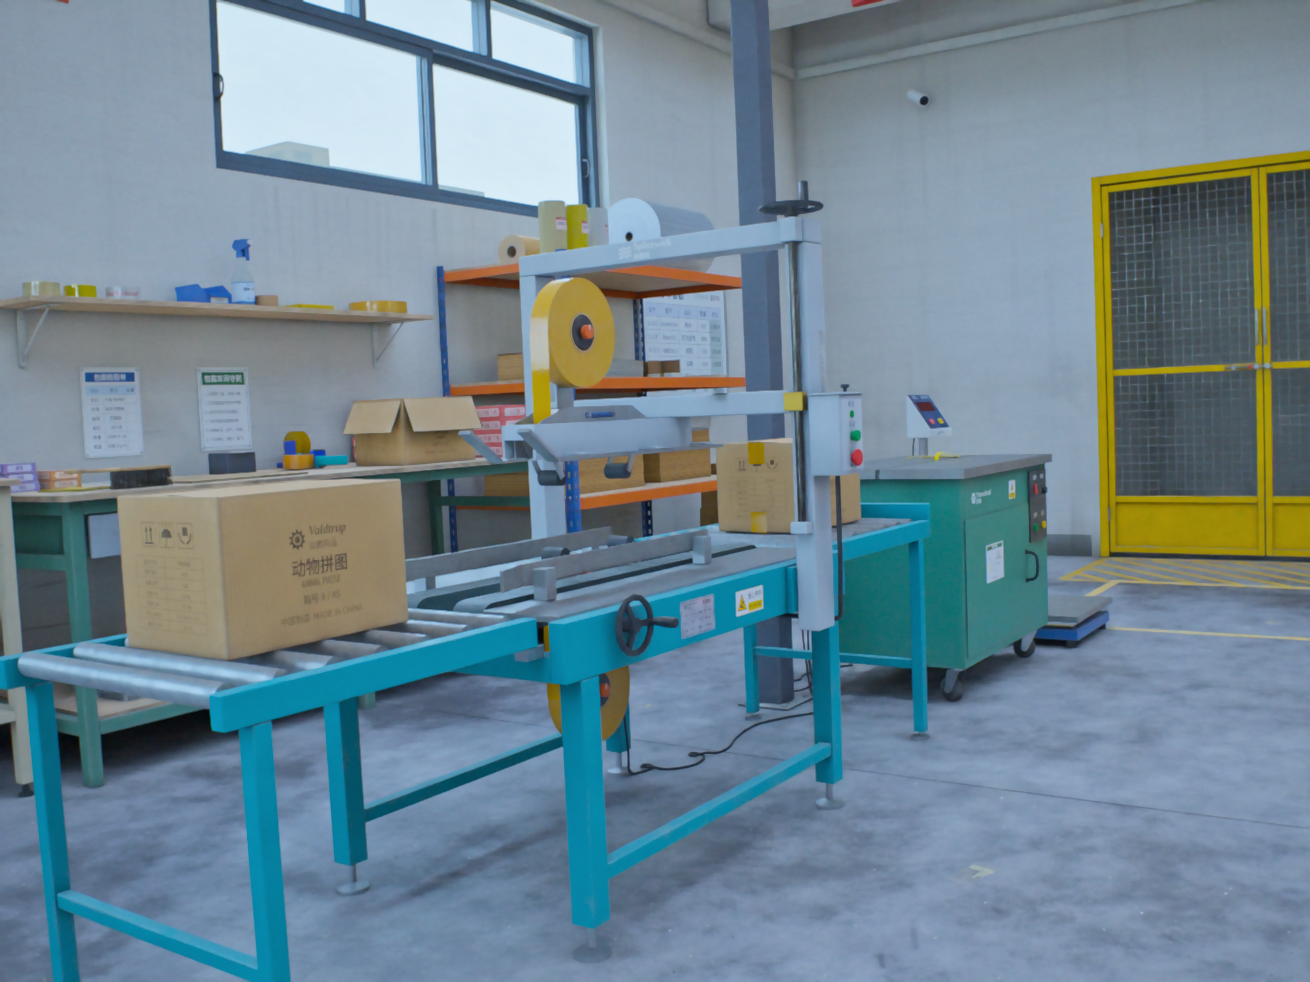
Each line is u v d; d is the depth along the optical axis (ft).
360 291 16.368
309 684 5.491
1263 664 13.712
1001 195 24.063
